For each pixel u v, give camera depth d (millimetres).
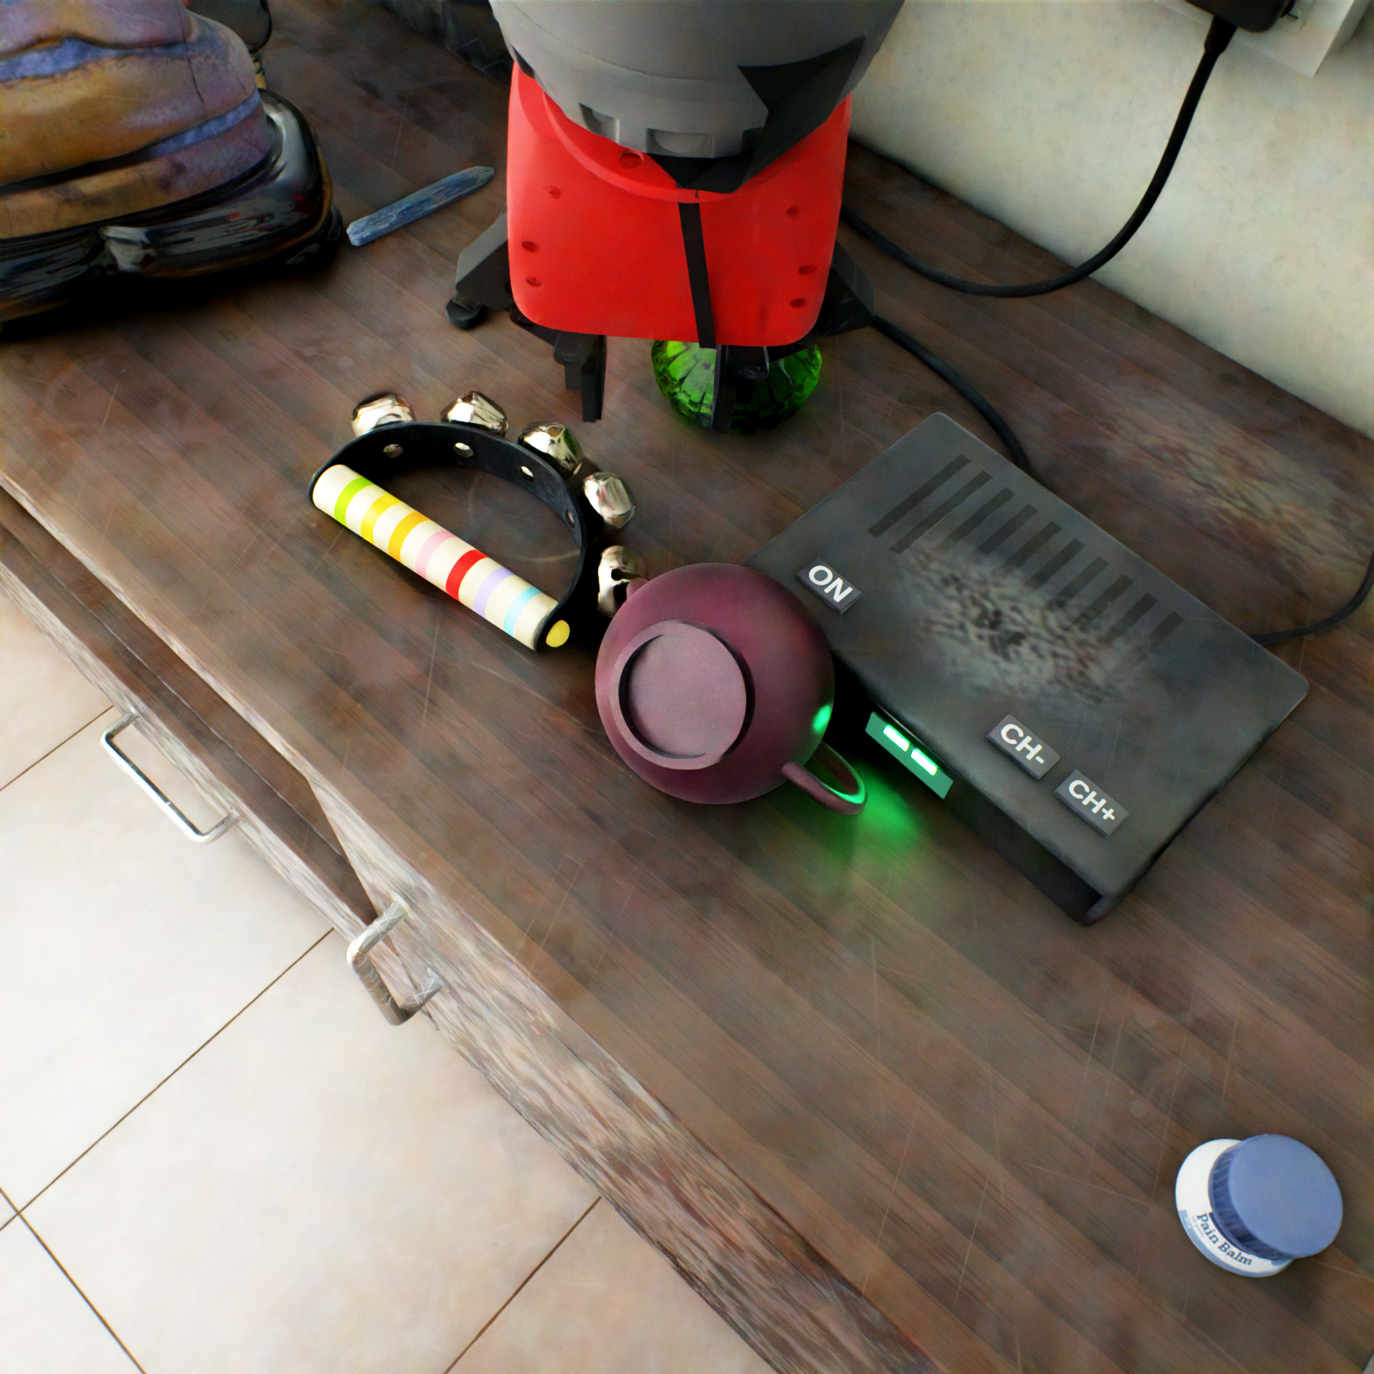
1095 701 463
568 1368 861
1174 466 574
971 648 473
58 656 1134
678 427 577
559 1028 479
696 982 445
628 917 456
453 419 541
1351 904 468
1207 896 468
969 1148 419
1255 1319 396
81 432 564
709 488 559
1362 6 475
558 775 485
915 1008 443
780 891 463
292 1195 911
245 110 574
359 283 617
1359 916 466
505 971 480
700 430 576
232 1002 981
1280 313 591
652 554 539
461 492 553
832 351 604
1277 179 551
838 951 452
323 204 605
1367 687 517
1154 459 576
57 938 1002
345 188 652
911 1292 397
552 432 554
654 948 451
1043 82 599
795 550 494
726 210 338
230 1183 914
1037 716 459
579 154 316
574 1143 735
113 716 1105
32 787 1068
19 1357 854
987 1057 435
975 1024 441
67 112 518
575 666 510
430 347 597
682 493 557
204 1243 893
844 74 269
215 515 543
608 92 266
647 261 363
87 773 1076
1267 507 564
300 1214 905
